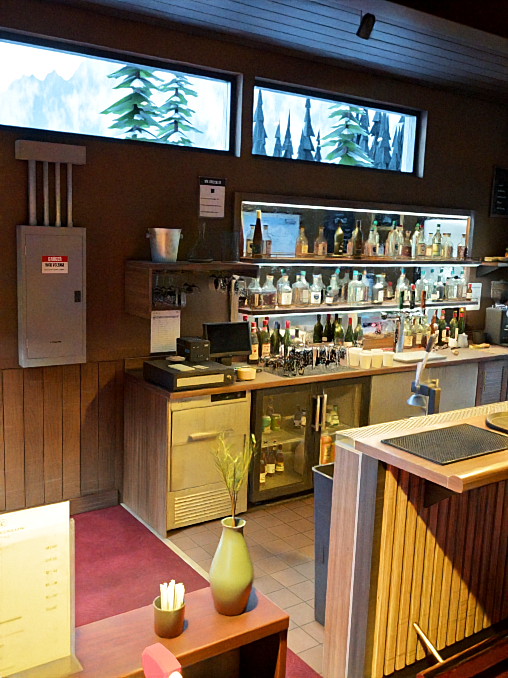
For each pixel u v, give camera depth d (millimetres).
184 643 1175
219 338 4448
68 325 4016
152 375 4103
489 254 6336
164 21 4057
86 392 4256
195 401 4046
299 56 4743
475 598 2935
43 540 1067
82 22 3899
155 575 3599
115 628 1211
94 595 3381
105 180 4119
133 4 3773
